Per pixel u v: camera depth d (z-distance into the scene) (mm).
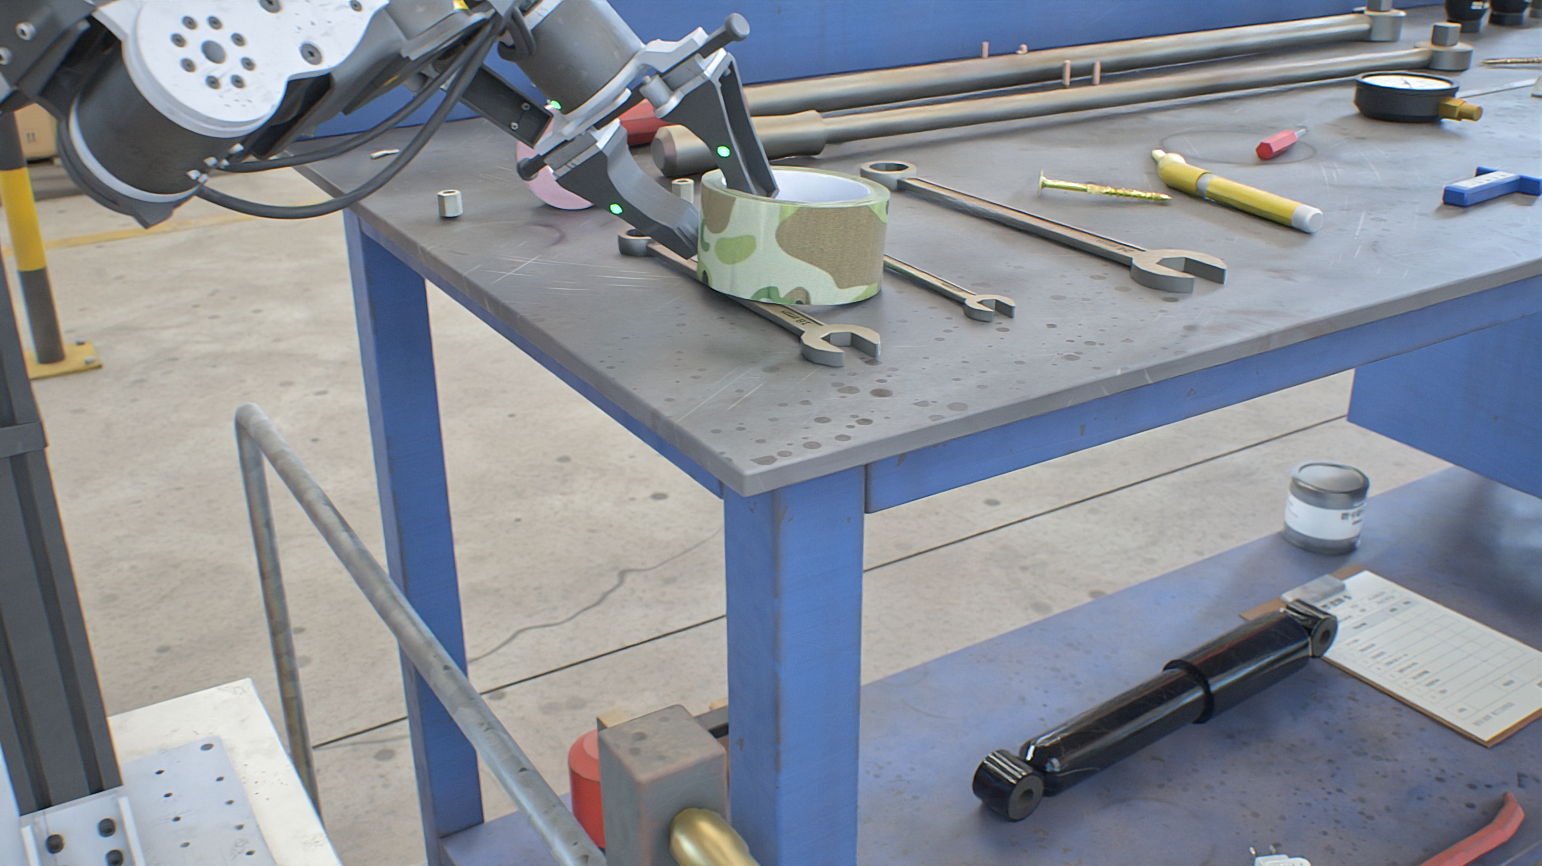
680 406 647
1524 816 1390
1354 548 1886
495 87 854
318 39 576
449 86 812
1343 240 876
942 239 885
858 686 717
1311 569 1843
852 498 672
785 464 593
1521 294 917
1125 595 1790
